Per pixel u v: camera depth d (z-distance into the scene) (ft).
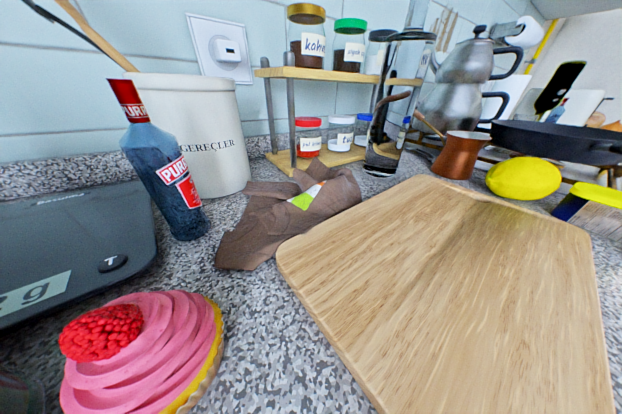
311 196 0.838
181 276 0.551
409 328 0.408
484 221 0.760
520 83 2.380
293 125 1.017
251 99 1.282
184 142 0.748
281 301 0.499
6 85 0.745
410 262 0.564
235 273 0.566
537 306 0.462
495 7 2.429
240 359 0.391
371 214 0.771
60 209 0.688
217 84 0.713
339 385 0.363
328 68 1.498
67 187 0.930
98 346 0.217
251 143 1.360
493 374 0.347
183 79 0.636
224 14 1.006
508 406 0.312
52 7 0.723
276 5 1.116
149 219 0.658
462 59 1.443
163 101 0.661
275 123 1.462
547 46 4.408
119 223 0.634
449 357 0.366
